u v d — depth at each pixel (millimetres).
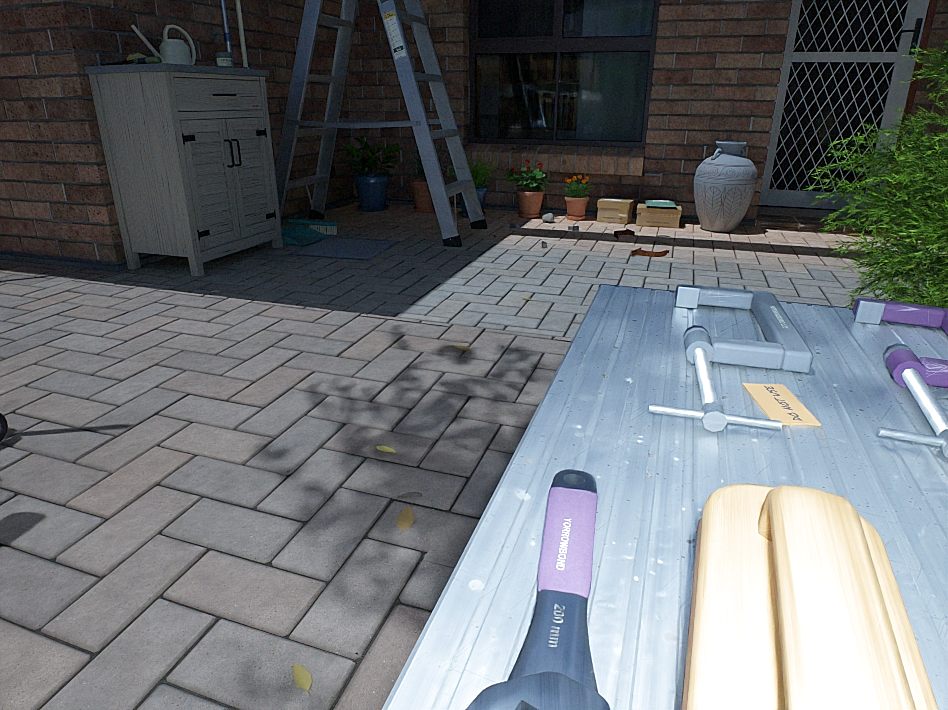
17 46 2408
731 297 604
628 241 3276
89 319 2084
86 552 994
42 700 744
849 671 136
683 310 608
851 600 156
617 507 311
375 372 1674
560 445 368
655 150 3745
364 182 4028
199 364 1719
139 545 1015
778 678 166
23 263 2812
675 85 3588
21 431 1370
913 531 292
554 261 2853
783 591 163
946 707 205
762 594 195
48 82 2422
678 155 3714
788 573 168
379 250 3020
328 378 1636
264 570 962
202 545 1021
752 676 167
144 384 1597
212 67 2477
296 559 986
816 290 2432
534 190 3974
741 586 198
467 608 248
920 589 258
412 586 933
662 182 3801
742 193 3365
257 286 2453
